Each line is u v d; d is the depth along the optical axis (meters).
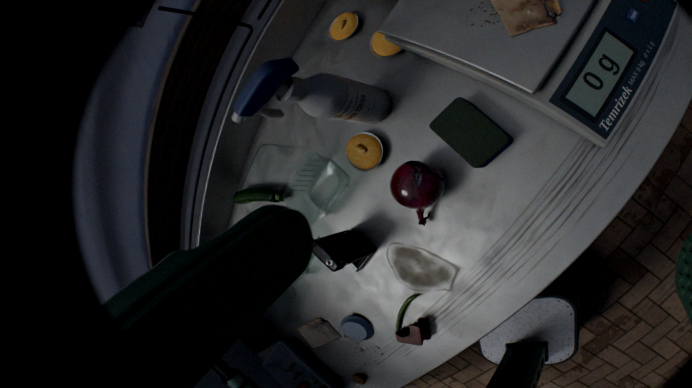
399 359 0.521
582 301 1.142
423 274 0.469
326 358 0.639
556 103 0.285
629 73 0.254
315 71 0.535
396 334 0.476
